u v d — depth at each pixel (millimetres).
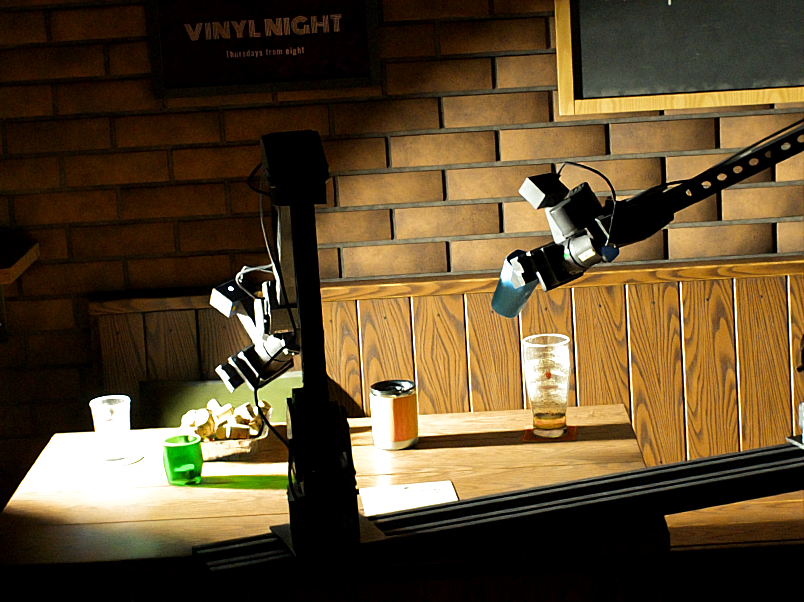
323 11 3863
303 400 2730
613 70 3882
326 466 2774
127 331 3963
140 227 3971
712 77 3883
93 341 3966
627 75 3884
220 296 3187
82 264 3989
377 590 3638
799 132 2926
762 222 3961
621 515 2857
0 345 4028
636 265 3961
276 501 3065
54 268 3991
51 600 4154
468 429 3397
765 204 3948
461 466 3187
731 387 3954
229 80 3894
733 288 3939
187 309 3957
